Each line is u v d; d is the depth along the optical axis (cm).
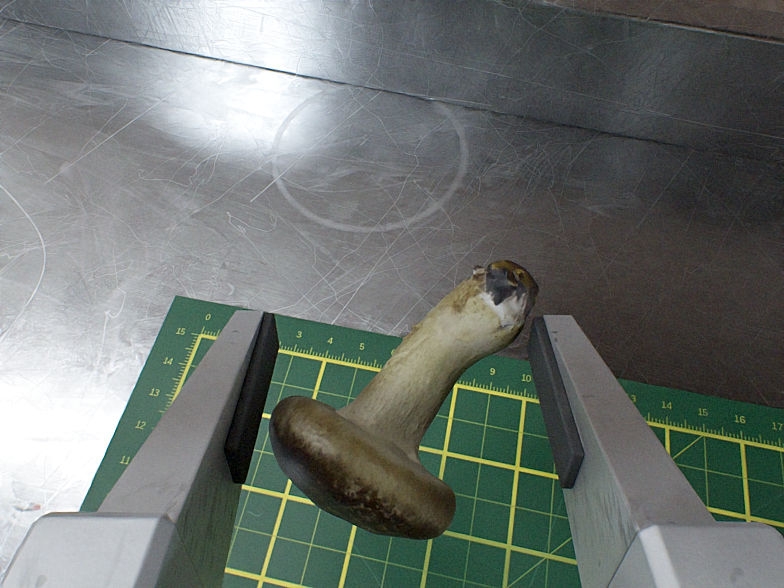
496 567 17.9
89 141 27.1
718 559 6.0
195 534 7.3
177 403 8.5
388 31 25.2
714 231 24.1
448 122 27.3
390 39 25.6
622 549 7.0
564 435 8.8
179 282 23.3
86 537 6.1
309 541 18.4
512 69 25.2
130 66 29.5
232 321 10.5
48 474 19.7
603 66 23.8
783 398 20.6
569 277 23.1
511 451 19.6
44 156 26.7
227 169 26.1
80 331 22.3
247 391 9.3
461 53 25.2
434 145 26.6
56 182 25.9
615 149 26.3
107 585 5.7
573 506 8.9
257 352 10.0
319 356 21.4
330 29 26.0
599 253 23.7
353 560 18.1
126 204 25.3
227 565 18.1
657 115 25.2
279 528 18.6
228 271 23.5
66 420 20.6
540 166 25.9
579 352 9.8
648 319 22.2
